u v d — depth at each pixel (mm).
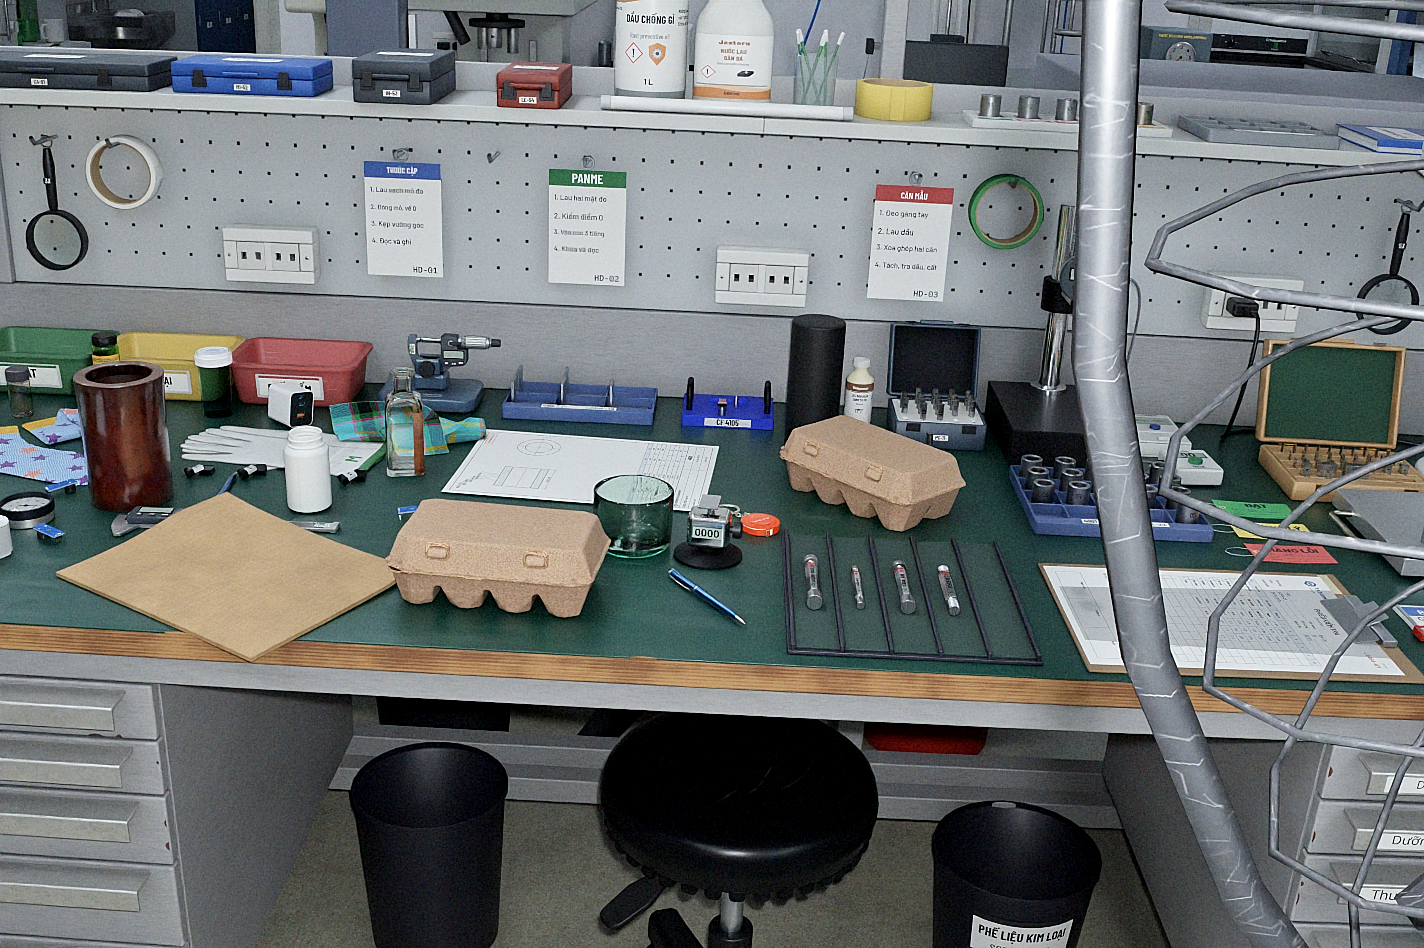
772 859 1544
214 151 1872
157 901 1438
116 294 1939
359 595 1370
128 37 6527
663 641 1324
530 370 1965
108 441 1505
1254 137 1692
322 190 1888
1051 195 1866
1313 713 1298
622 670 1299
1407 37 234
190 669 1334
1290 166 1843
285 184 1886
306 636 1302
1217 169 1847
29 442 1717
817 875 1575
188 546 1452
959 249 1896
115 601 1345
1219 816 335
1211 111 1820
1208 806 334
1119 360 297
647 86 1708
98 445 1509
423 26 4268
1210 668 334
